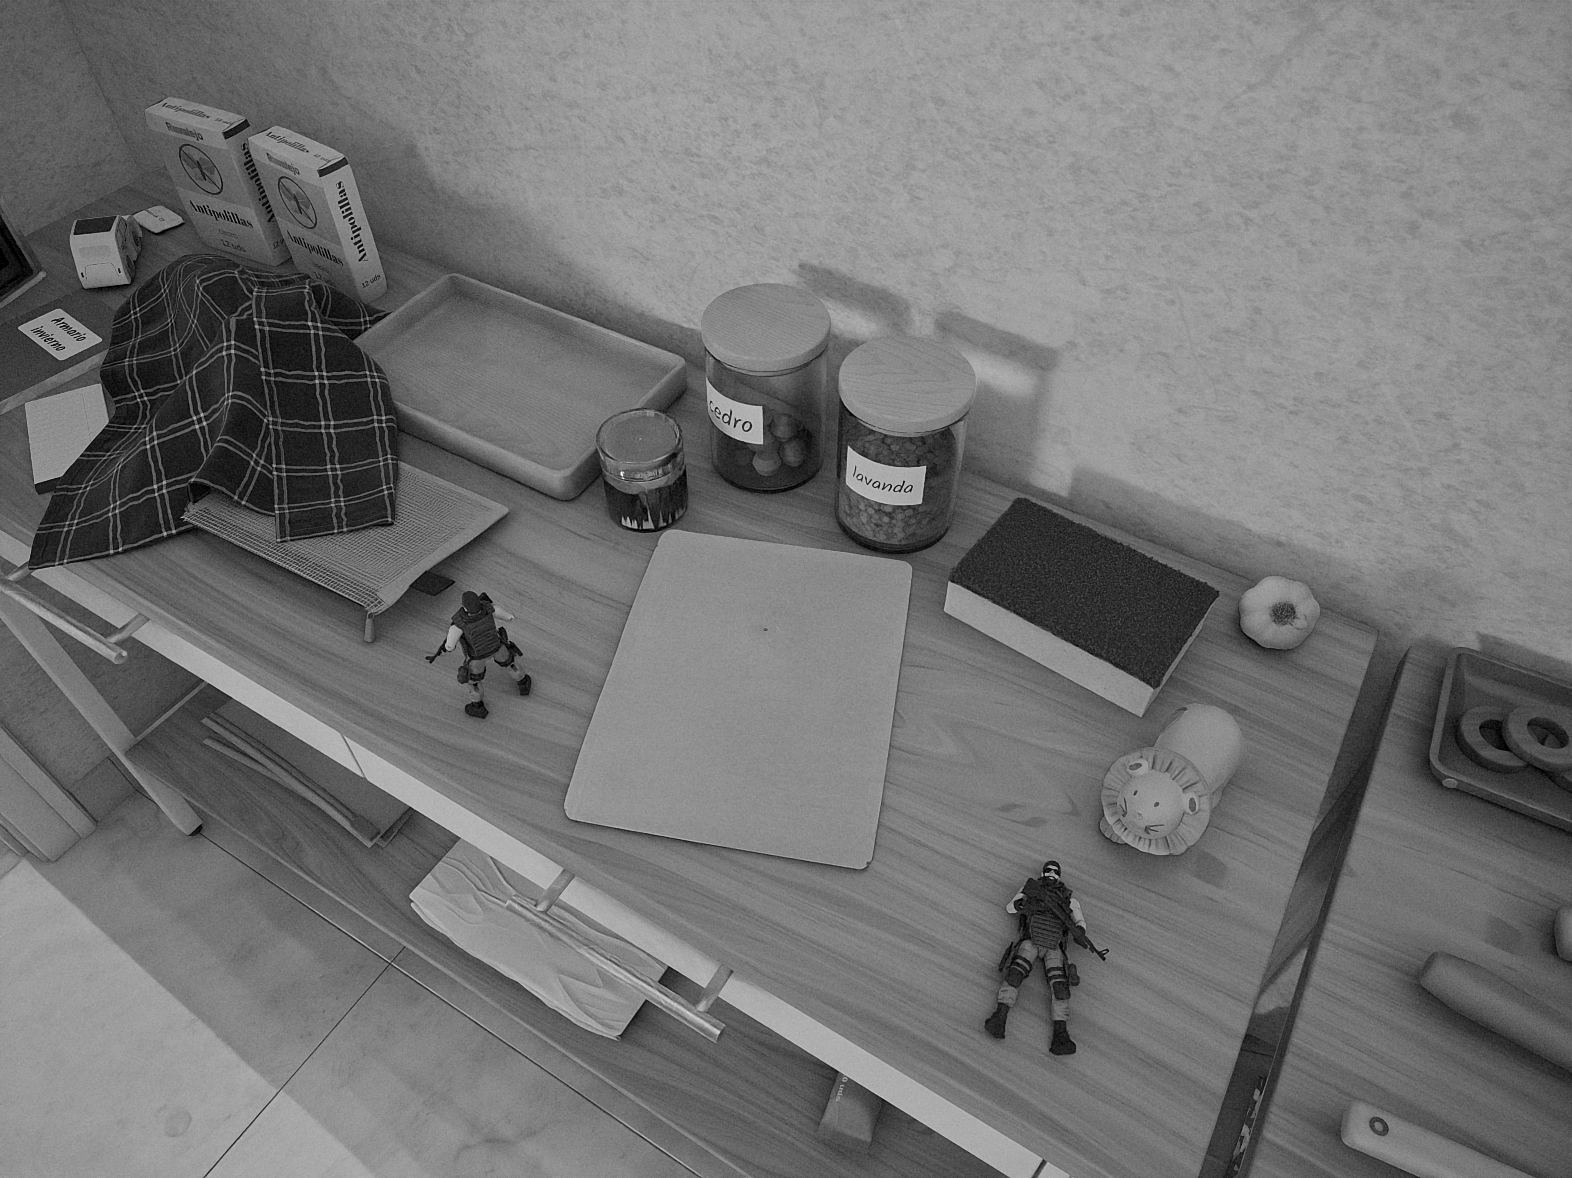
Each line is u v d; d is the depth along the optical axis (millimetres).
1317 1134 551
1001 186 708
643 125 830
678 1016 683
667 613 769
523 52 845
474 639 657
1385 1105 560
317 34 954
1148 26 600
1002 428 839
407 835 1310
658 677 732
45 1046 1367
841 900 631
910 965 606
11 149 1142
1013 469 860
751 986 707
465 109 918
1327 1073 570
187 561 805
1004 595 729
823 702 719
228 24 1008
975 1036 581
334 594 784
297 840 1306
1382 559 740
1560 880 640
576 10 793
